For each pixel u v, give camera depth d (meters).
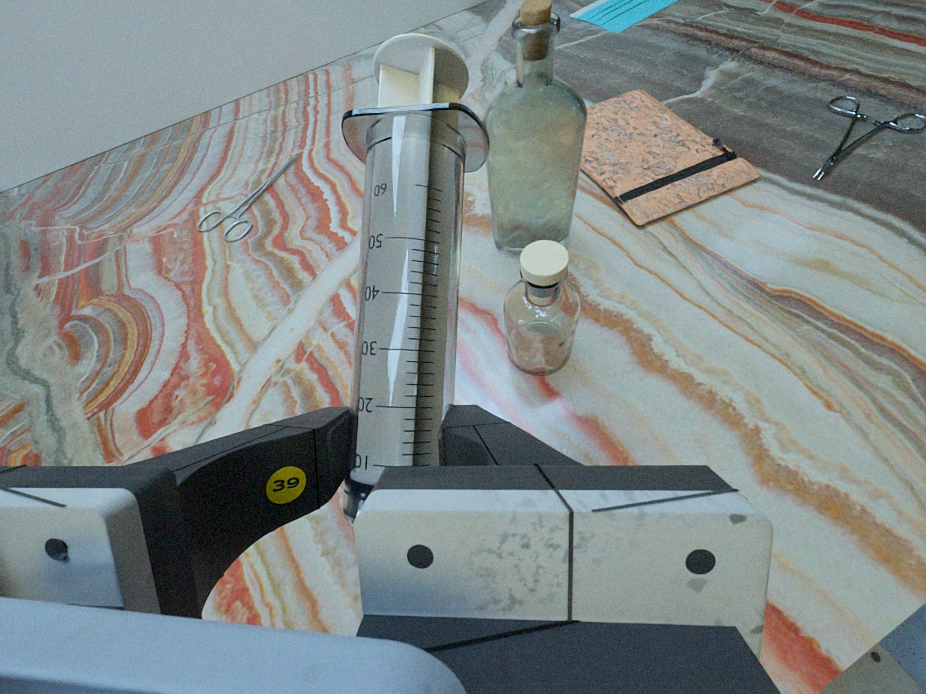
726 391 0.262
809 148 0.370
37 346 0.370
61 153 0.532
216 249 0.409
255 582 0.239
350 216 0.408
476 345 0.306
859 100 0.396
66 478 0.051
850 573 0.204
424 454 0.101
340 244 0.388
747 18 0.509
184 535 0.055
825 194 0.339
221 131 0.539
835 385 0.254
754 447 0.242
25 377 0.352
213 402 0.311
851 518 0.216
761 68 0.447
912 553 0.205
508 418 0.272
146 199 0.476
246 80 0.571
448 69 0.119
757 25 0.497
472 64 0.543
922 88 0.393
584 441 0.257
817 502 0.222
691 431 0.251
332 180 0.445
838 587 0.202
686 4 0.551
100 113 0.522
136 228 0.447
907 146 0.355
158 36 0.496
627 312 0.304
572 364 0.287
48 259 0.439
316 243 0.393
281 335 0.338
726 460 0.240
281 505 0.093
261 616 0.230
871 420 0.241
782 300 0.291
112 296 0.392
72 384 0.340
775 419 0.249
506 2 0.636
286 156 0.484
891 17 0.466
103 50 0.482
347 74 0.578
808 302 0.288
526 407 0.275
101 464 0.296
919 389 0.246
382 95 0.118
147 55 0.503
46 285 0.415
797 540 0.214
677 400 0.263
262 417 0.298
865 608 0.196
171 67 0.523
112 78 0.503
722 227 0.335
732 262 0.315
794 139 0.379
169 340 0.352
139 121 0.547
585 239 0.348
